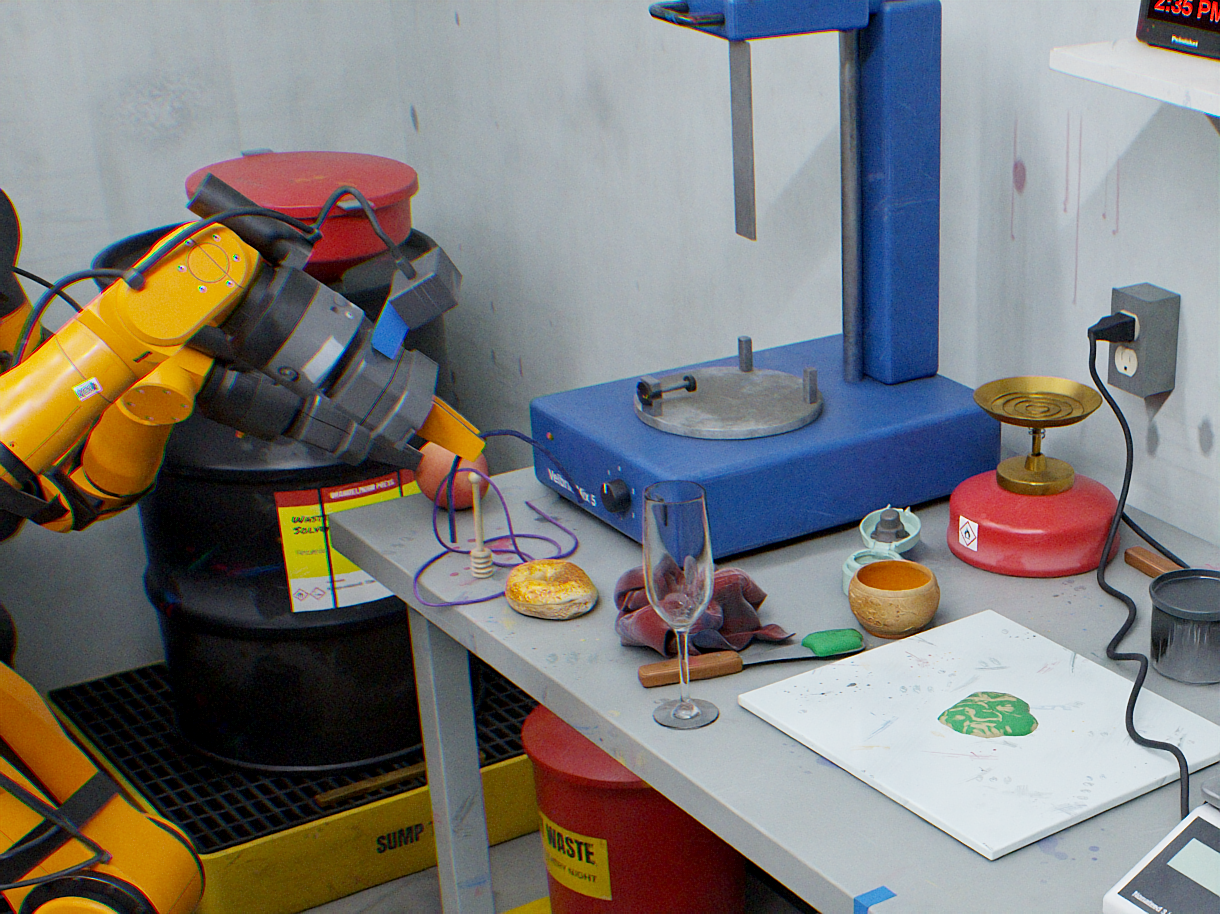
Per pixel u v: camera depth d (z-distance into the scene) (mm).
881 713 1945
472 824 2466
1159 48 2032
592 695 1976
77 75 3218
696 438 2254
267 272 1747
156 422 2127
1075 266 2407
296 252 1760
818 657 2065
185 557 3163
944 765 1866
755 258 2892
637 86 2992
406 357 1835
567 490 2330
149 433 2189
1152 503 2424
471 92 3363
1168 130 2237
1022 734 1919
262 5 3355
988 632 2102
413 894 3307
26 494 1691
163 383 2081
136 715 3455
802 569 2242
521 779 3411
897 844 1771
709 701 1976
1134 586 2241
